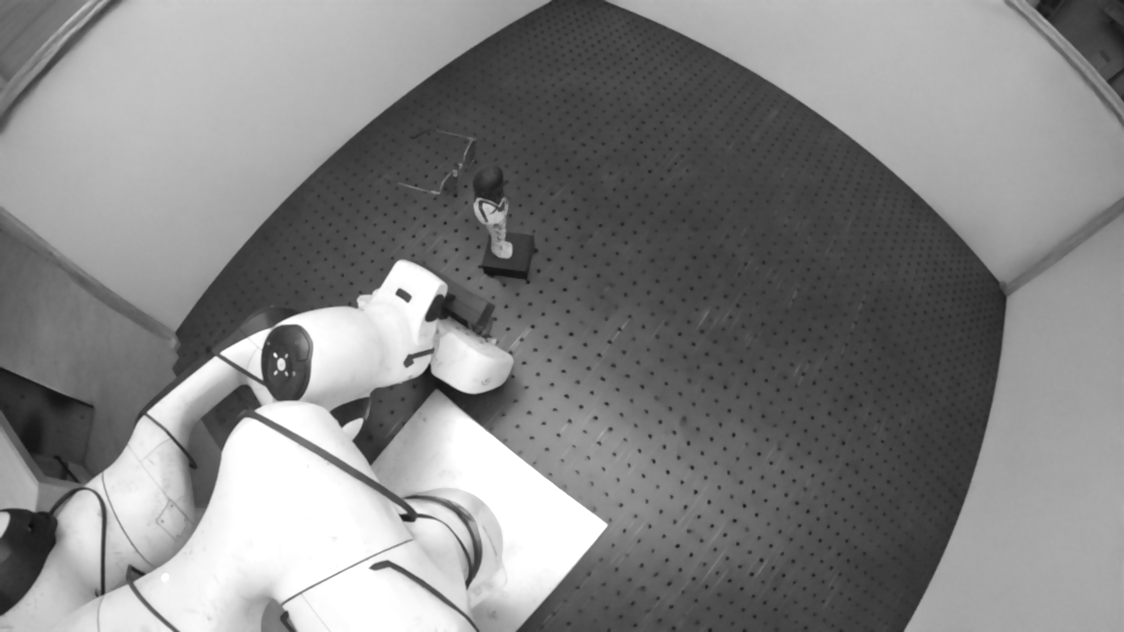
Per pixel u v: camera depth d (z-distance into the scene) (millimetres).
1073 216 446
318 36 588
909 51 573
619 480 617
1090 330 373
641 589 562
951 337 694
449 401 634
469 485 595
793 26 740
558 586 565
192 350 669
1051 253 547
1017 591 305
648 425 643
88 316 1550
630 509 603
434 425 622
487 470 602
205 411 399
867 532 576
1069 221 462
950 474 598
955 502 578
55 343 1486
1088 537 225
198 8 359
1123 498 193
